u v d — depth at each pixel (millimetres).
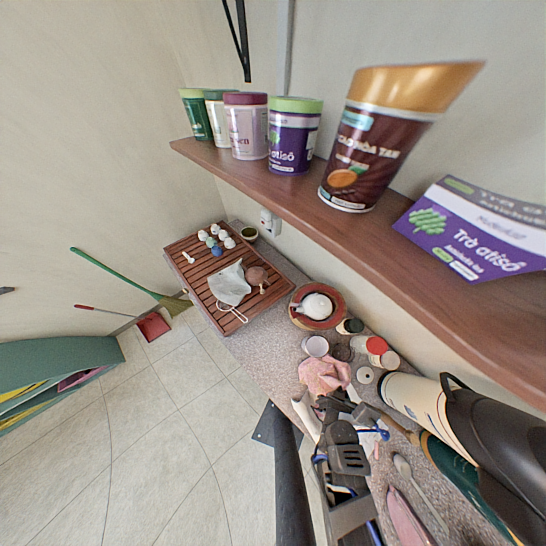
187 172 674
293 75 214
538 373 97
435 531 322
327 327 455
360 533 176
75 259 596
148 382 1040
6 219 405
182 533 701
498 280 145
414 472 354
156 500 737
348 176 155
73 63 319
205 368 1145
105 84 347
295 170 230
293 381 486
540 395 92
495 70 119
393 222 188
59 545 707
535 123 119
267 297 592
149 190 624
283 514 430
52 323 725
